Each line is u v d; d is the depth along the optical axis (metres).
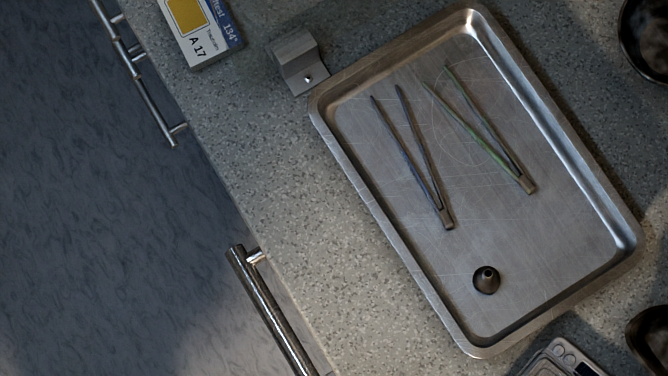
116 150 2.323
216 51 1.377
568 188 1.338
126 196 2.303
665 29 1.371
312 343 2.226
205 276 2.262
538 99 1.337
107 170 2.316
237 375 2.220
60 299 2.267
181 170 2.308
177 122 2.329
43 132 2.339
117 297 2.263
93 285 2.270
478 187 1.343
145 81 2.350
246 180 1.361
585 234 1.326
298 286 1.332
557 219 1.331
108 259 2.279
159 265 2.271
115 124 2.334
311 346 2.225
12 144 2.337
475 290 1.319
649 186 1.335
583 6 1.384
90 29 2.379
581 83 1.364
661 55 1.364
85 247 2.286
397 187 1.348
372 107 1.369
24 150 2.333
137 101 2.342
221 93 1.384
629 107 1.356
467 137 1.356
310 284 1.332
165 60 1.396
